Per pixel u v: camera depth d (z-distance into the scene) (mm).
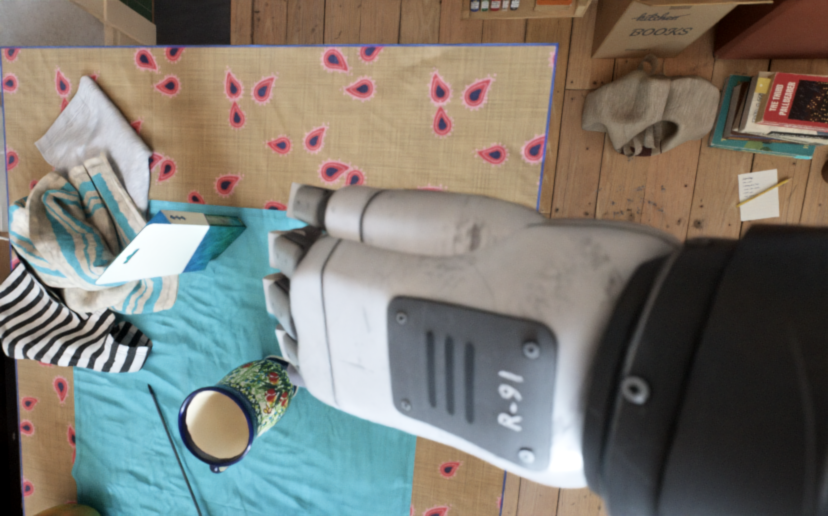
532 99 384
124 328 502
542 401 62
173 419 507
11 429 857
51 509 505
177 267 414
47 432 552
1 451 842
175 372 498
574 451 64
